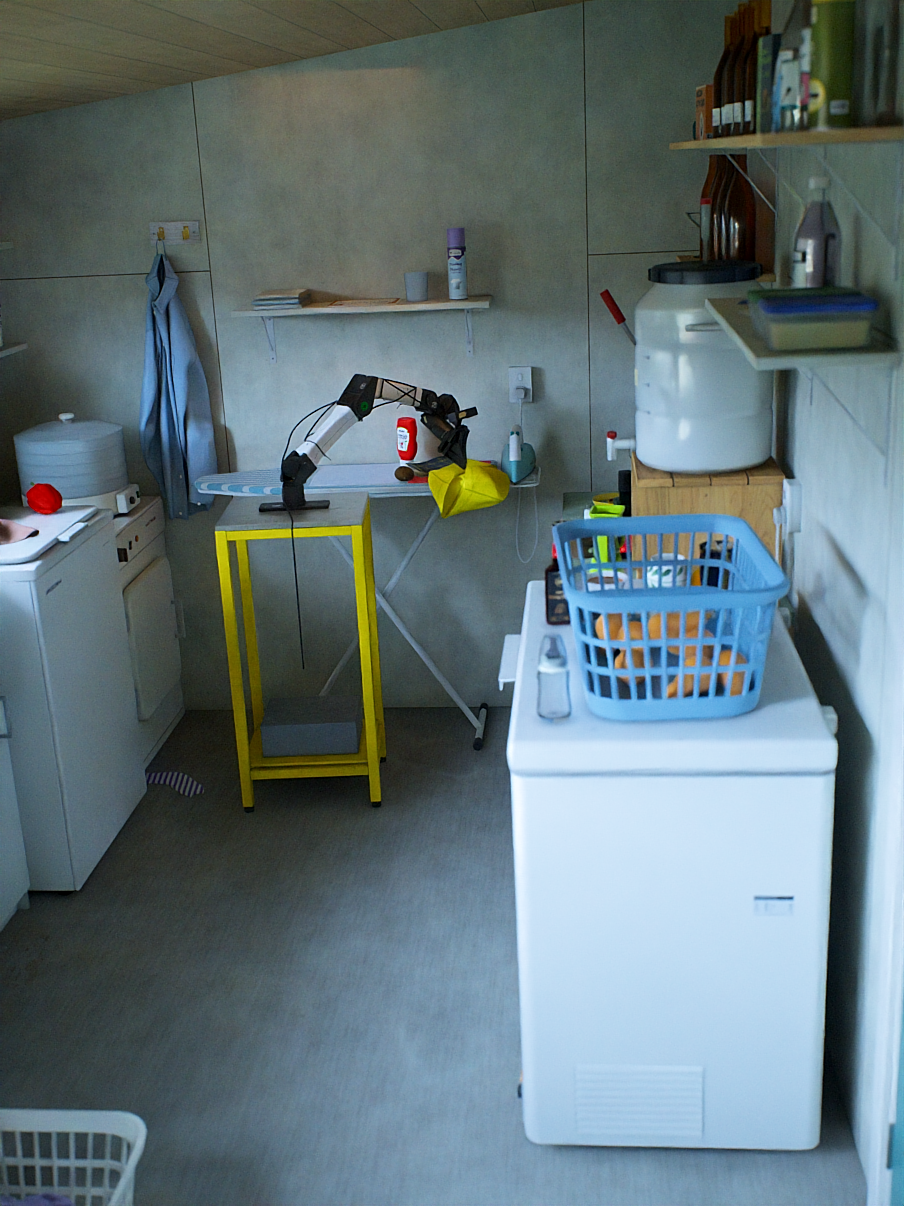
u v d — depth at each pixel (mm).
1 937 3455
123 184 4321
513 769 2358
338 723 4034
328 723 4035
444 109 4166
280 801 4121
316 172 4256
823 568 2844
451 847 3794
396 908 3498
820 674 2904
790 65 2249
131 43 3124
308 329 4407
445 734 4542
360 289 4353
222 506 4615
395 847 3810
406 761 4352
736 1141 2544
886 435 2209
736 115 3063
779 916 2394
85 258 4403
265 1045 2978
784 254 3313
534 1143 2642
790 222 3209
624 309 4298
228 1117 2757
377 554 4617
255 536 3800
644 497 3228
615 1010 2482
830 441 2736
